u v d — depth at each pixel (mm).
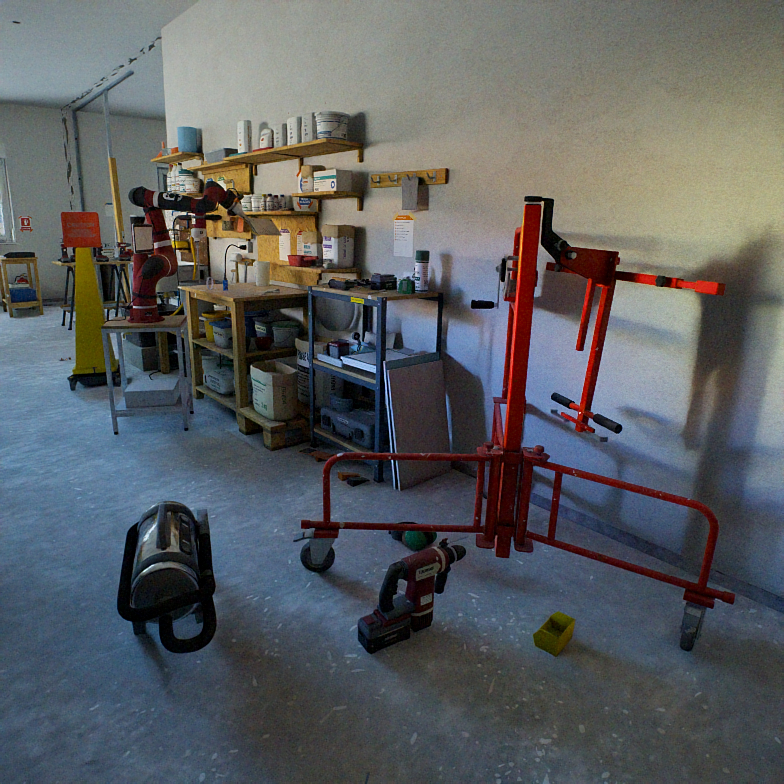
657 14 1791
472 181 2500
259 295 3336
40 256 8451
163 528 1669
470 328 2654
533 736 1345
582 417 1934
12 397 3886
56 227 8507
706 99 1729
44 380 4330
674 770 1250
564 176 2155
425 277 2671
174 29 4607
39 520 2278
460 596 1881
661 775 1238
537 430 2453
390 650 1628
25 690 1427
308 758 1276
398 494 2605
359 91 2972
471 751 1303
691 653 1623
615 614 1797
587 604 1847
